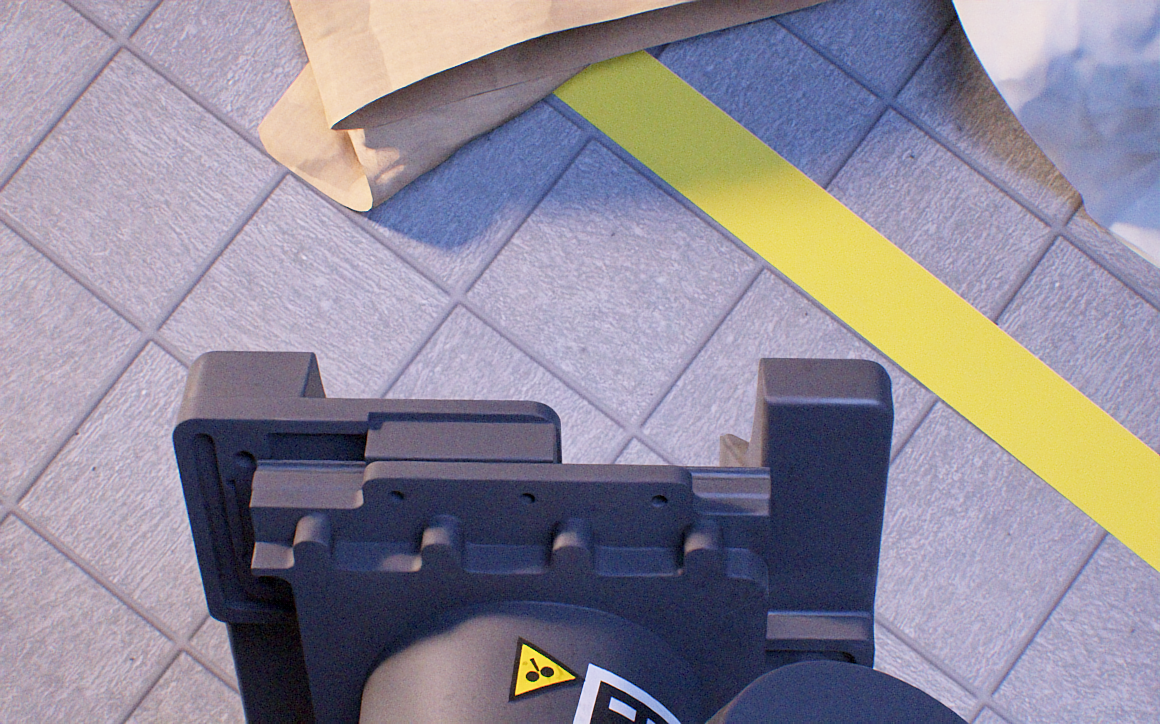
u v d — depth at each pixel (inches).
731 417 26.36
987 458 26.45
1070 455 26.51
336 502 14.07
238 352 14.67
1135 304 26.90
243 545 15.02
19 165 26.42
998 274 26.87
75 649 25.43
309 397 14.31
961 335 26.70
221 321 26.22
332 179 26.53
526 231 26.63
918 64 27.29
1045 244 26.97
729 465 17.21
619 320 26.50
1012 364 26.67
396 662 14.37
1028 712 25.93
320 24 26.14
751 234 26.77
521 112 26.58
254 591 15.34
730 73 27.13
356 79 25.71
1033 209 27.04
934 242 26.89
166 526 25.75
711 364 26.46
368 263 26.45
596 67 27.04
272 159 26.61
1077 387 26.67
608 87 27.00
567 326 26.45
